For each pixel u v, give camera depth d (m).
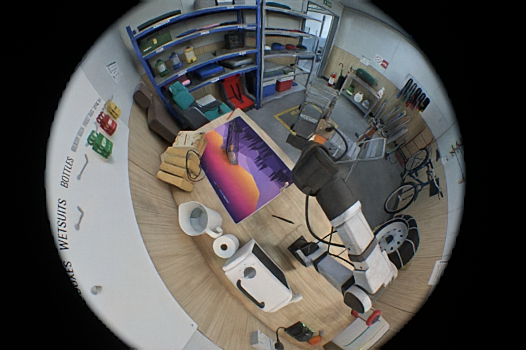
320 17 1.471
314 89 2.392
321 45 2.861
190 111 0.774
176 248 0.355
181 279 0.260
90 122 0.119
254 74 1.619
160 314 0.098
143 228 0.259
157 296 0.134
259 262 0.295
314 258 0.308
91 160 0.126
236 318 0.279
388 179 1.558
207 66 1.101
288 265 0.471
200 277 0.349
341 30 1.049
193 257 0.413
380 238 0.837
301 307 0.377
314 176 0.180
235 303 0.372
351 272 0.181
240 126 0.735
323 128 0.256
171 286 0.204
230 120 0.757
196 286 0.290
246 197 0.583
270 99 1.990
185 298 0.207
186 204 0.385
